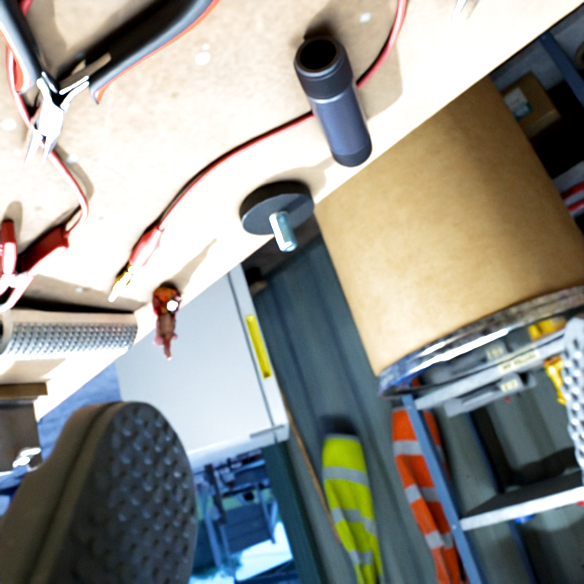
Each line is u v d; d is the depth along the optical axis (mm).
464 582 1814
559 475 1754
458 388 1606
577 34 1489
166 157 247
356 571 2084
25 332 314
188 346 1628
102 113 209
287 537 2458
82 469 80
